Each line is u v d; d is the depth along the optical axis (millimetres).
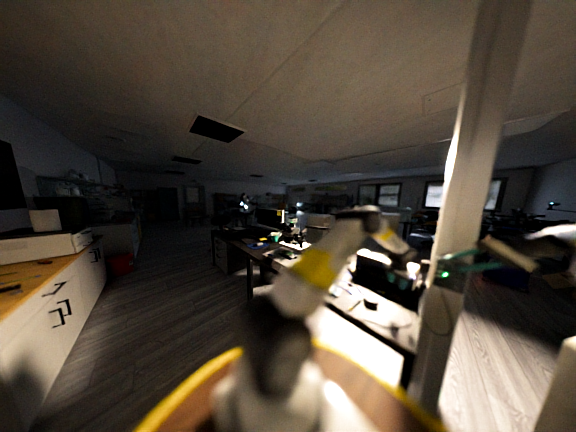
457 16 675
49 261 907
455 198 538
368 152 2716
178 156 3079
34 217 993
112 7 658
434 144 2274
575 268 220
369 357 912
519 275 1589
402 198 5988
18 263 908
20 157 1319
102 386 759
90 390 743
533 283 1741
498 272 1693
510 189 4169
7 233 939
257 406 182
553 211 3122
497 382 795
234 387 211
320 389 239
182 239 3313
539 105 1304
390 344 497
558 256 2586
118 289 1537
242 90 1164
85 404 693
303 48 829
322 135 1993
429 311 619
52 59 916
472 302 1409
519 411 688
